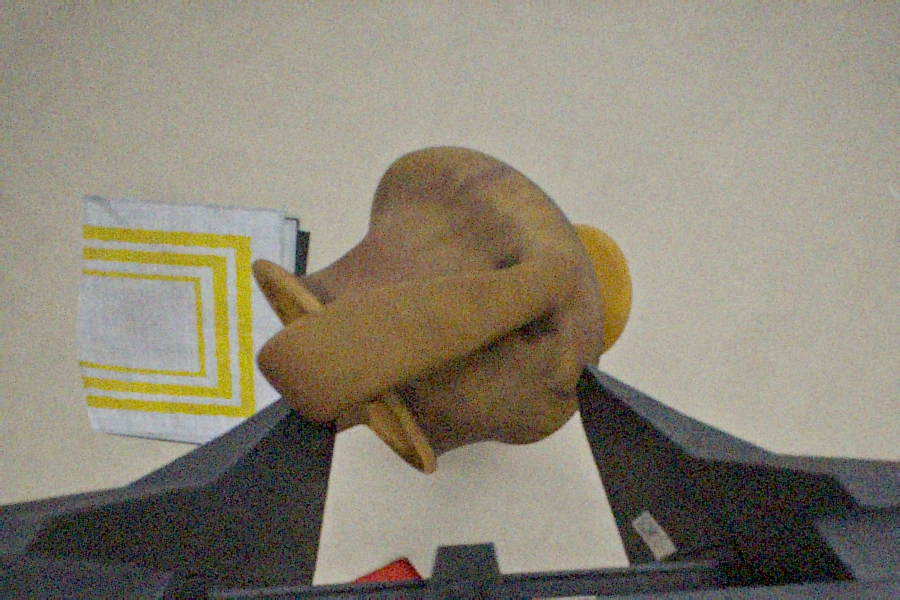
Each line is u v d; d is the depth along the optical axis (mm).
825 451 253
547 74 209
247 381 244
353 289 80
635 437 73
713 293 233
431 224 78
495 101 212
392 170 82
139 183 223
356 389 59
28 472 264
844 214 222
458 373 91
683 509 64
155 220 224
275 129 216
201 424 251
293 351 54
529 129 215
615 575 57
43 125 217
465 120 214
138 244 227
